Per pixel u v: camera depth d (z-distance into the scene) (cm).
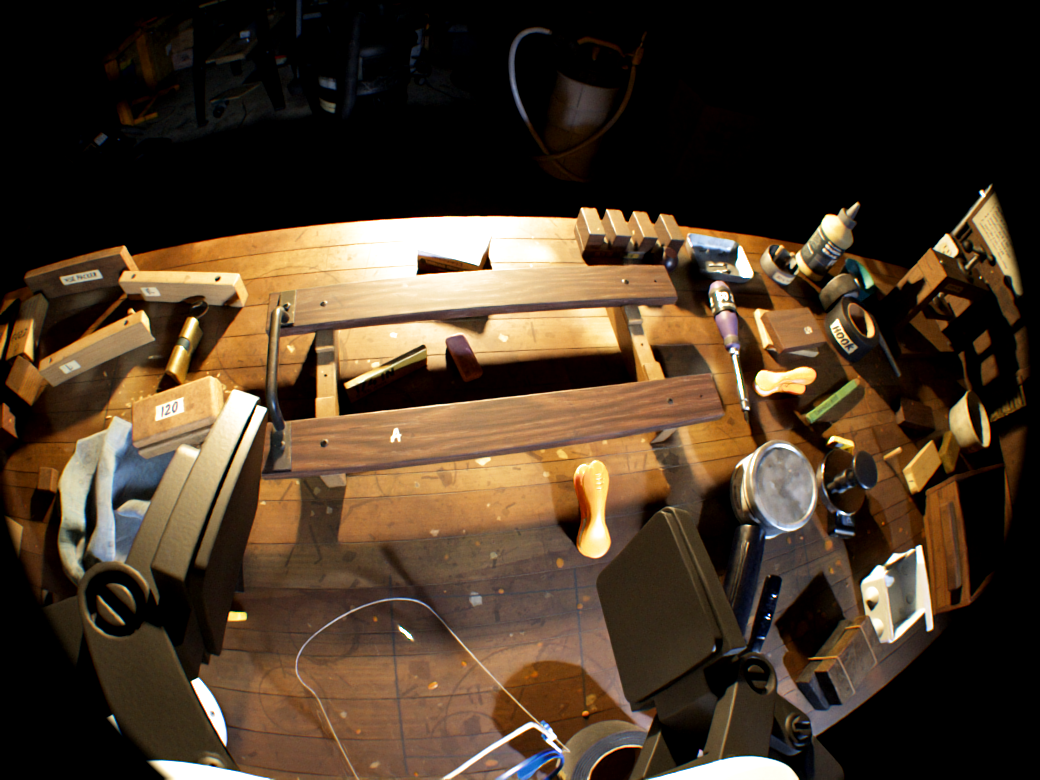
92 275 45.1
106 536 31.9
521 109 171.7
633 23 194.7
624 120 242.4
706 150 196.9
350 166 190.5
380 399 47.4
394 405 47.3
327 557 39.3
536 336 53.6
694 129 185.1
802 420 54.0
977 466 57.0
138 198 170.0
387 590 38.9
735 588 39.6
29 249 127.5
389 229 58.2
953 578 38.3
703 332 57.8
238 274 47.1
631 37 201.0
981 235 54.5
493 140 211.6
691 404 46.4
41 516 32.3
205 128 200.1
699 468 48.8
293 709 31.6
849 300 60.2
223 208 171.0
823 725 34.7
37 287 42.2
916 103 212.3
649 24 189.7
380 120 188.9
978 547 47.3
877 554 46.2
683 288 60.8
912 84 193.9
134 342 44.1
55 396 39.6
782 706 6.9
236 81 228.7
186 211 168.3
